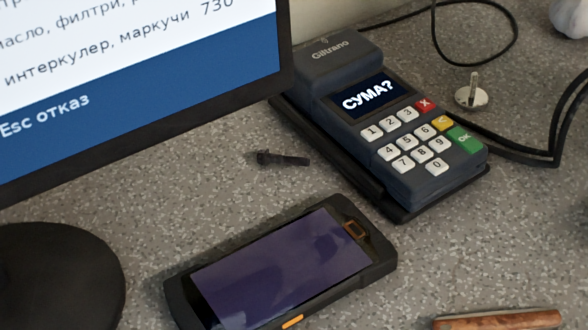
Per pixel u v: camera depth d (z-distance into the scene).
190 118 0.459
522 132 0.616
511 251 0.528
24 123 0.395
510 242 0.534
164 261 0.536
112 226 0.562
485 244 0.534
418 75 0.675
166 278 0.525
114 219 0.567
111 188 0.591
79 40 0.382
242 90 0.468
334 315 0.498
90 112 0.414
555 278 0.510
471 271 0.518
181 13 0.406
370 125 0.567
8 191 0.418
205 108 0.461
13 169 0.410
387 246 0.515
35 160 0.414
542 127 0.619
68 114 0.407
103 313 0.495
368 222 0.532
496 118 0.629
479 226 0.546
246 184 0.587
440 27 0.727
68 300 0.500
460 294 0.505
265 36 0.449
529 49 0.697
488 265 0.521
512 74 0.671
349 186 0.581
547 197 0.563
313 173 0.593
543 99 0.645
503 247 0.531
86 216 0.570
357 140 0.559
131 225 0.562
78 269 0.520
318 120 0.599
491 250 0.530
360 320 0.494
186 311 0.484
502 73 0.672
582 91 0.506
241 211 0.567
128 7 0.386
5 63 0.367
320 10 0.710
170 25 0.407
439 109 0.577
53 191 0.591
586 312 0.489
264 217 0.562
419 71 0.679
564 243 0.531
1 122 0.387
